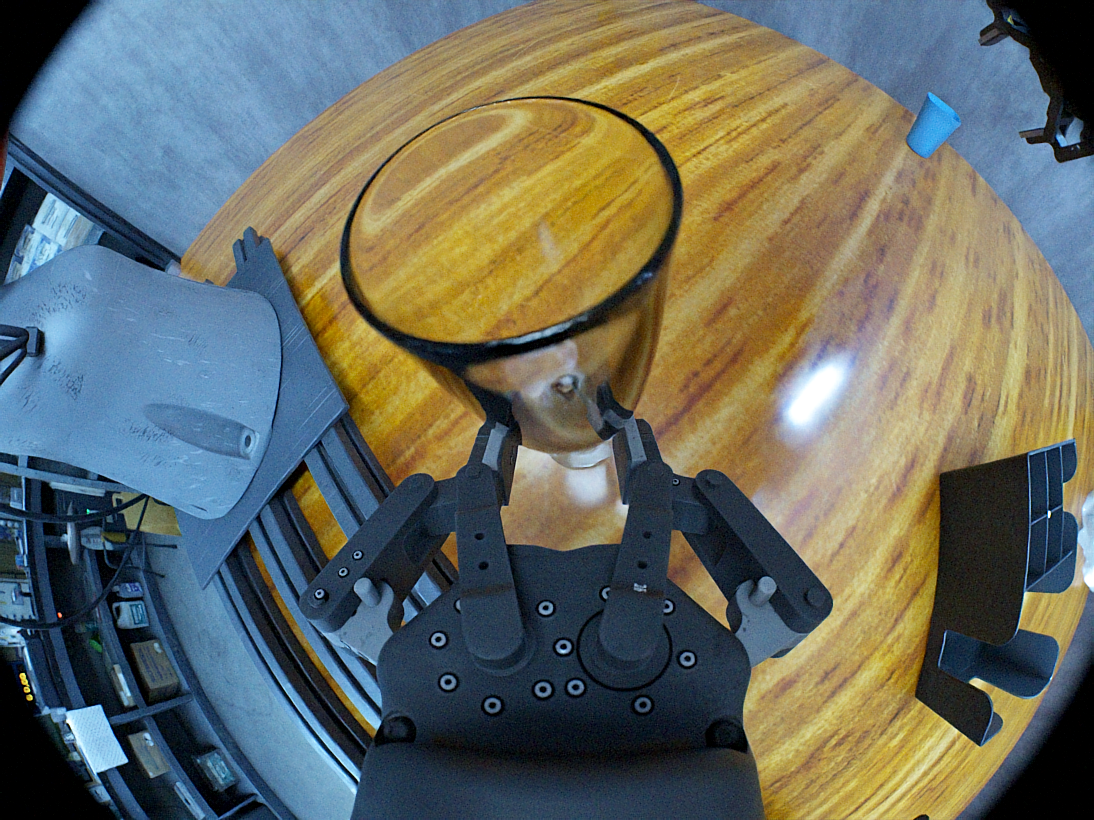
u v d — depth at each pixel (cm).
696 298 26.3
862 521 19.9
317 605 6.5
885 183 26.7
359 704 17.9
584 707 5.0
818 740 15.1
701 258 27.1
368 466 24.9
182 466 17.3
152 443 14.8
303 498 26.9
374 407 27.9
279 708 97.6
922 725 11.8
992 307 20.6
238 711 97.5
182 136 29.2
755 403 23.6
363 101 44.8
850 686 16.1
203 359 18.2
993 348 19.8
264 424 23.0
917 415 20.7
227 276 37.8
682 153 30.6
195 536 22.7
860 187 27.0
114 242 42.7
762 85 33.2
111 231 26.5
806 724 16.0
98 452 11.1
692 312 26.0
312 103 44.6
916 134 24.9
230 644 108.6
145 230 34.1
